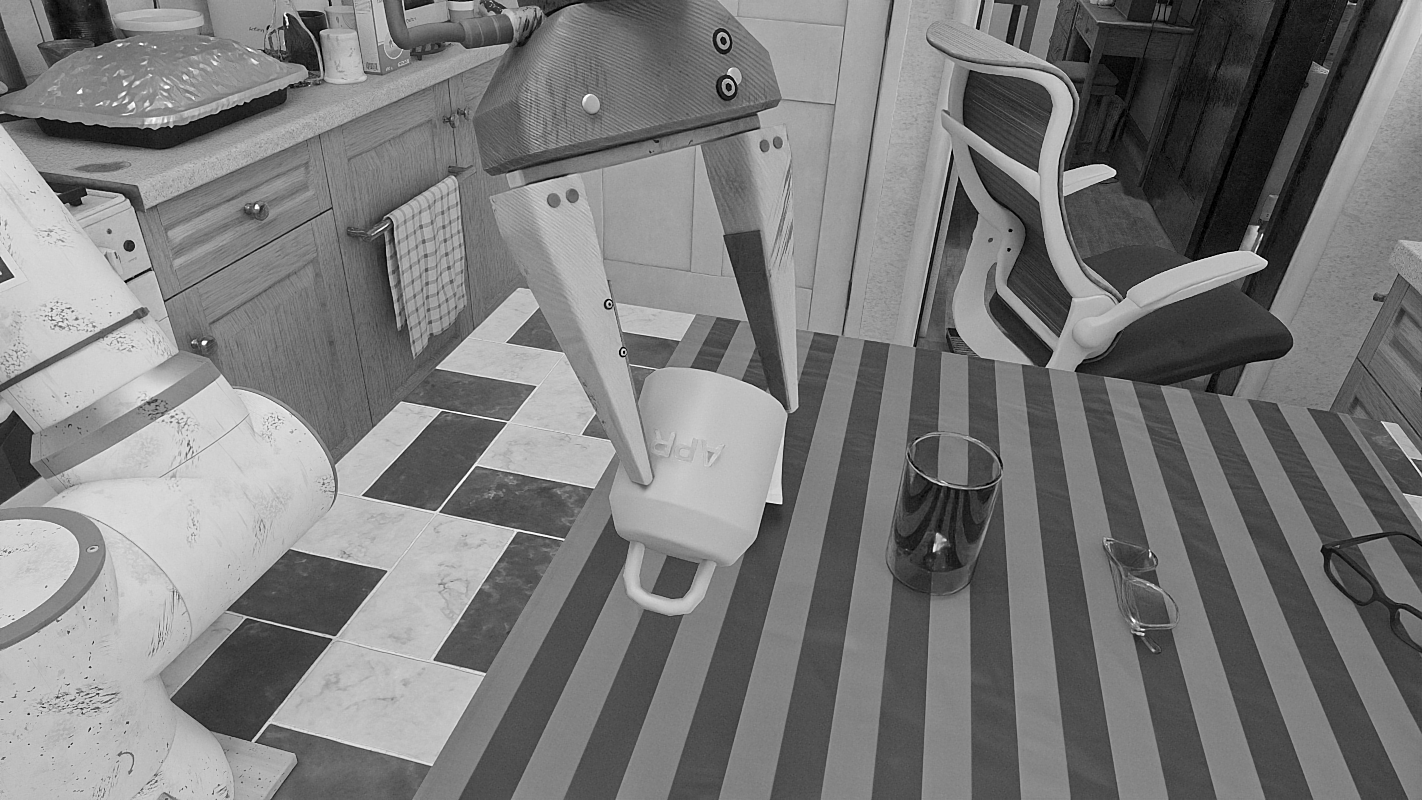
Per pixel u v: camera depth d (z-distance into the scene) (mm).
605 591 765
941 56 2288
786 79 2414
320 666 684
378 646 703
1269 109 3252
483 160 281
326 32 1769
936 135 2374
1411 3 1991
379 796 594
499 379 1053
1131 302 1639
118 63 1384
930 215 2493
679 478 306
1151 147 4334
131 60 1390
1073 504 899
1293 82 3190
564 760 623
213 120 1477
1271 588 807
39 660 427
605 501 868
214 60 1479
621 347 290
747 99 302
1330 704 697
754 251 327
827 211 2575
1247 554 845
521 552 802
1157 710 684
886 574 799
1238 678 715
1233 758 650
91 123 1339
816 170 2530
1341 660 737
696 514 304
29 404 512
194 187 1364
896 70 2316
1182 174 3819
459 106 2148
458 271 2157
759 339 343
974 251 2067
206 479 539
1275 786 632
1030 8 3713
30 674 426
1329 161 2202
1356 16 2165
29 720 434
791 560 809
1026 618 761
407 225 1894
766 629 736
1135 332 1819
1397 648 751
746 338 1168
